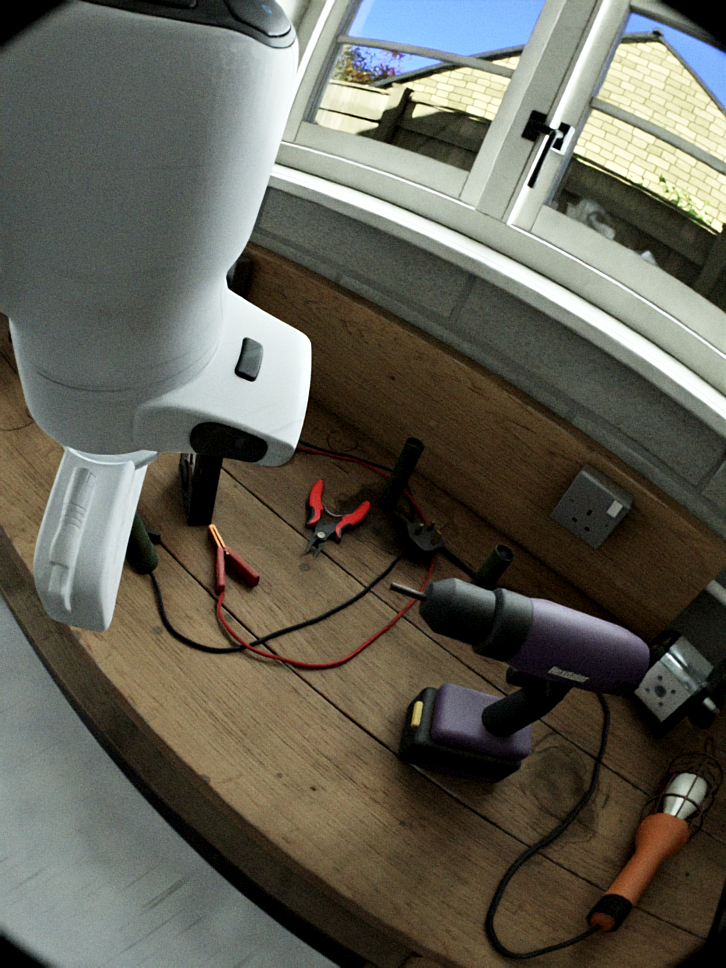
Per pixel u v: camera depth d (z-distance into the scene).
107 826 0.425
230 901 0.407
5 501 0.522
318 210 0.815
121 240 0.105
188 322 0.156
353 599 0.597
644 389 0.631
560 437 0.684
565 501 0.669
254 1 0.076
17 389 0.676
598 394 0.674
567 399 0.707
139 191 0.094
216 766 0.398
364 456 0.833
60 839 0.388
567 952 0.310
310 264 0.869
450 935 0.319
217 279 0.146
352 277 0.834
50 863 0.359
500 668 0.588
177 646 0.479
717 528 0.626
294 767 0.422
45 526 0.196
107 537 0.207
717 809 0.476
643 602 0.689
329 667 0.521
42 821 0.394
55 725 0.491
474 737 0.422
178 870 0.417
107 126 0.077
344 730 0.469
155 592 0.517
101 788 0.458
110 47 0.061
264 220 0.886
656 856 0.360
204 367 0.186
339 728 0.469
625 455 0.682
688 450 0.620
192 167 0.096
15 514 0.515
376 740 0.474
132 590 0.508
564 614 0.351
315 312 0.843
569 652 0.337
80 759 0.473
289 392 0.212
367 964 0.823
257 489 0.693
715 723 0.605
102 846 0.404
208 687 0.457
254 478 0.708
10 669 0.515
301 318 0.865
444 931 0.322
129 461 0.226
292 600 0.574
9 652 0.531
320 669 0.516
